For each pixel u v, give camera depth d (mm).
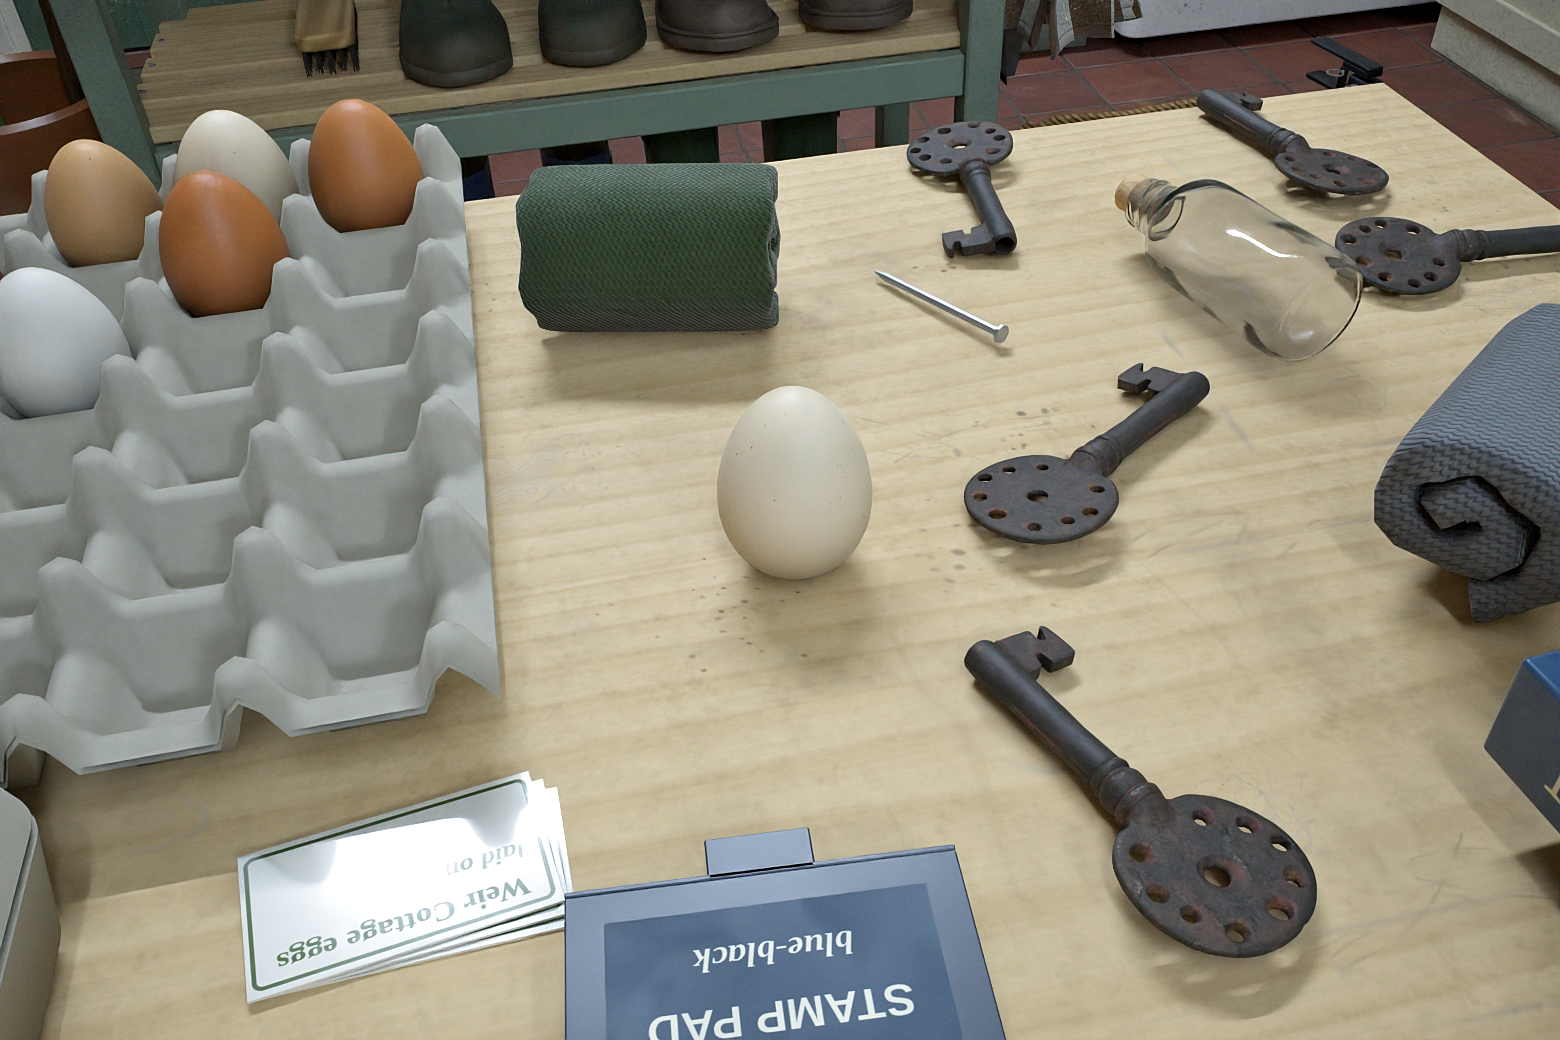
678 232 451
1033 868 313
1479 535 349
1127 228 537
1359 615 371
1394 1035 280
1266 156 580
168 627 356
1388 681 353
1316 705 347
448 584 357
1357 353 466
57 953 299
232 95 1233
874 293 507
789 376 468
